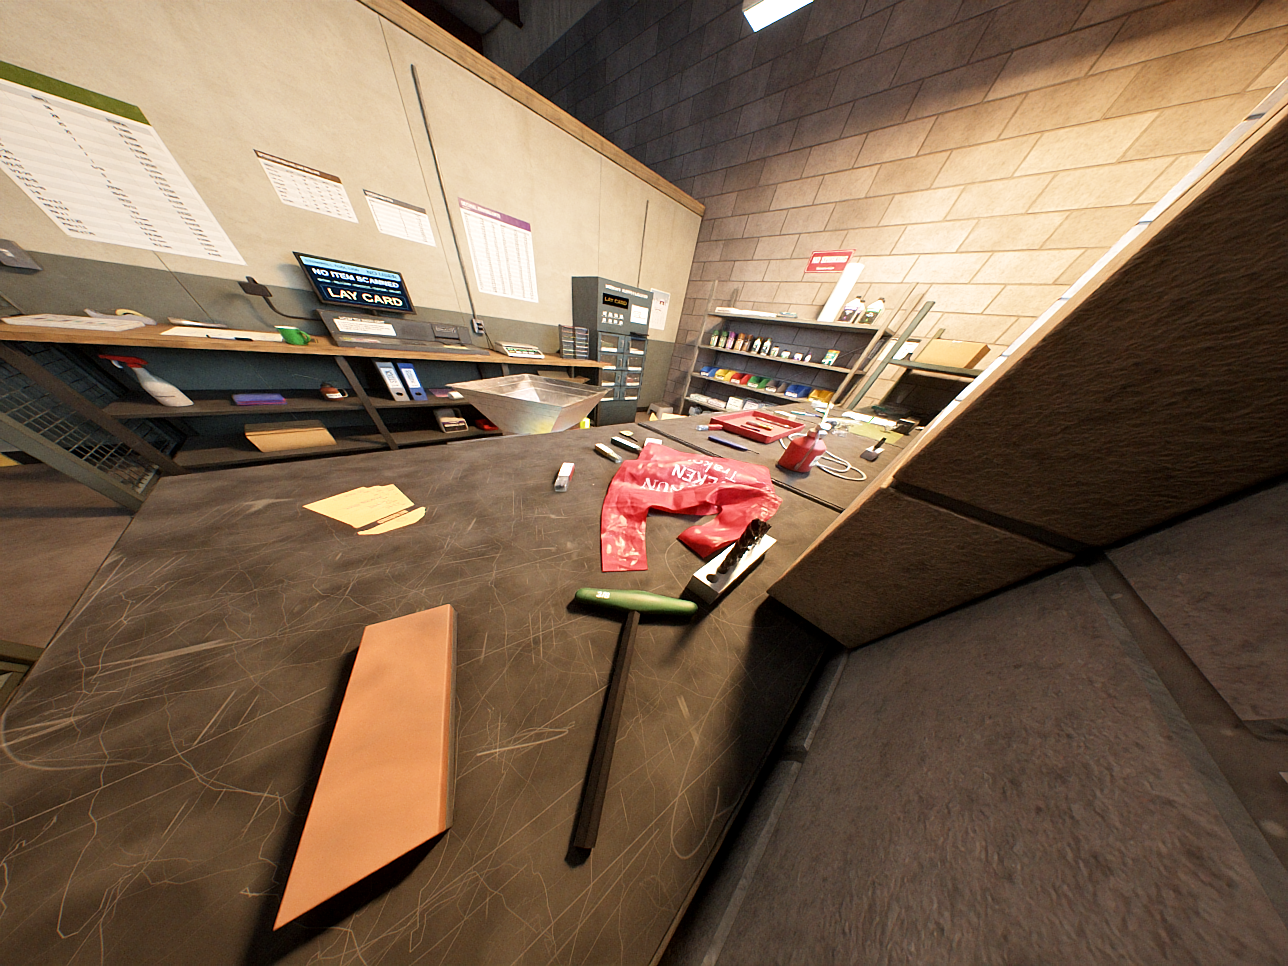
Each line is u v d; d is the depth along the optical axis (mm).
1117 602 108
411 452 478
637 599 262
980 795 90
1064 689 95
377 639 197
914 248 1953
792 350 2746
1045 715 94
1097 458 117
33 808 131
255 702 174
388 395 1948
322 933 115
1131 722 77
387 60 1345
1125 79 1309
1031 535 142
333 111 1343
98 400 1439
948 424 144
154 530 272
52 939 107
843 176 2042
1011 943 63
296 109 1287
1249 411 92
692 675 224
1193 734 69
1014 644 125
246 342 1301
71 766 143
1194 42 1194
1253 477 96
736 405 3063
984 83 1542
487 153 1712
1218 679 71
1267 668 66
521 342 2511
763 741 193
